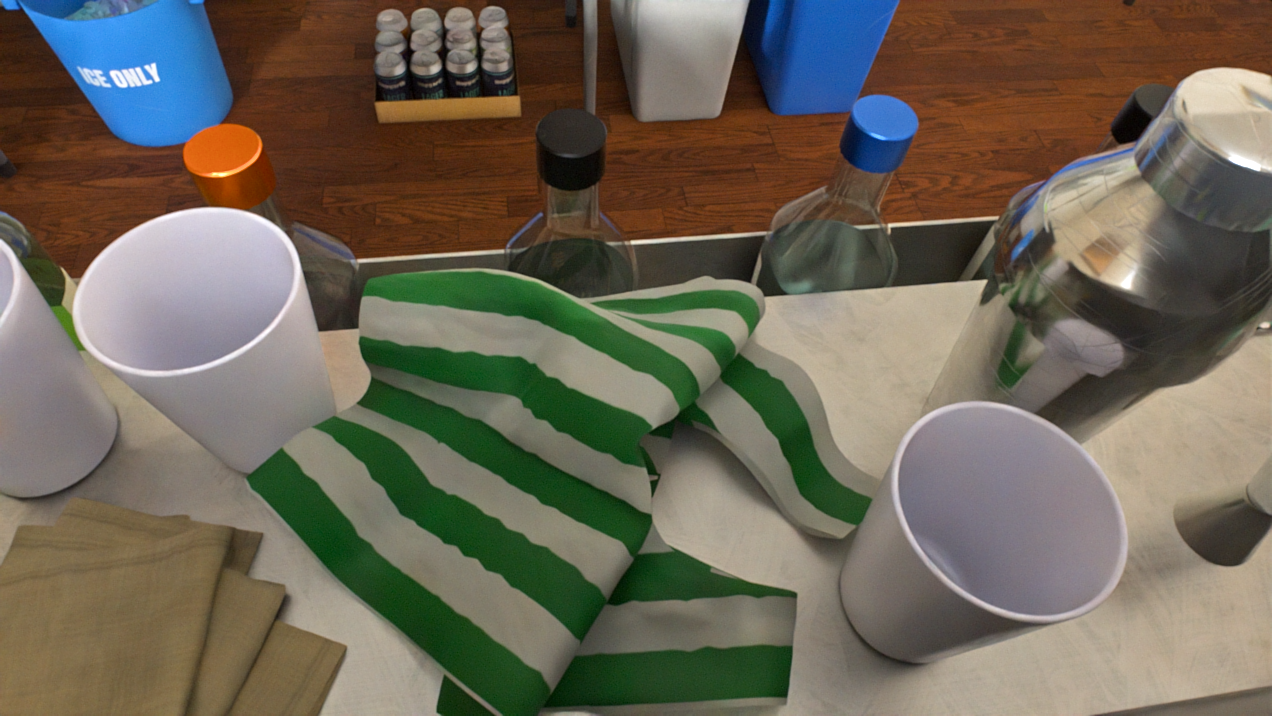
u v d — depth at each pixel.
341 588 0.344
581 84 1.807
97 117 1.653
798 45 1.628
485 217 1.565
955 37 2.001
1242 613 0.363
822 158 1.720
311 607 0.339
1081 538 0.287
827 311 0.445
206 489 0.365
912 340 0.438
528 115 1.738
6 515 0.352
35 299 0.307
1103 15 2.100
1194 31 2.087
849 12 1.576
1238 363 0.443
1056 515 0.301
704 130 1.747
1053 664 0.345
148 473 0.367
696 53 1.609
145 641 0.309
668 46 1.585
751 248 0.567
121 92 1.491
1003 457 0.310
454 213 1.566
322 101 1.722
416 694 0.322
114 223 1.498
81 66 1.445
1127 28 2.074
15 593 0.315
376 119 1.701
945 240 0.592
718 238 0.553
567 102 1.770
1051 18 2.076
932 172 1.718
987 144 1.781
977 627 0.266
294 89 1.738
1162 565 0.373
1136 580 0.369
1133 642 0.352
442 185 1.605
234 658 0.312
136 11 1.381
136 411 0.385
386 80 1.622
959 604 0.257
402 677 0.326
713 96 1.711
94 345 0.286
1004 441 0.304
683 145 1.716
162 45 1.454
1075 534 0.291
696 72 1.650
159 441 0.377
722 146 1.722
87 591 0.318
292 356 0.313
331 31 1.858
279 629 0.330
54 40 1.408
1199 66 2.000
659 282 0.584
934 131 1.794
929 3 2.078
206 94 1.594
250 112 1.689
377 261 0.522
